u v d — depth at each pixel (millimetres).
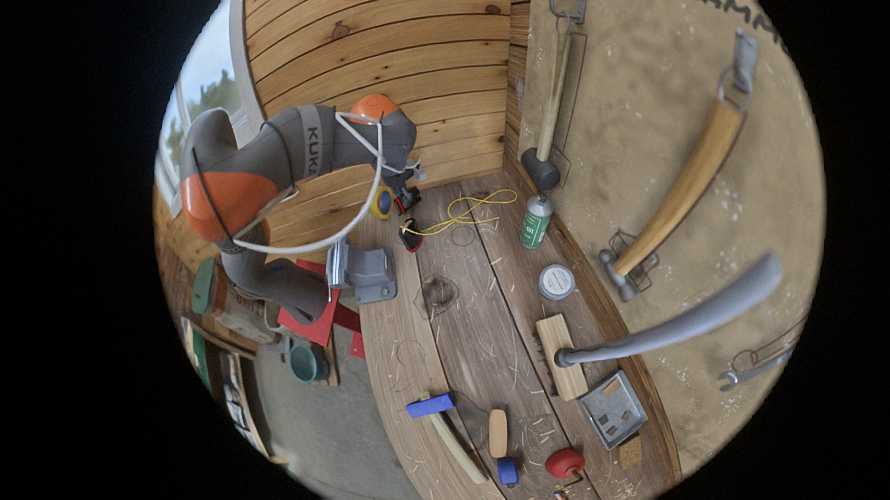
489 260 586
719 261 140
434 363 389
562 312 477
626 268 268
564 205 486
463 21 434
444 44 472
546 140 411
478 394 342
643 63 183
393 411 287
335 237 218
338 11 276
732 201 119
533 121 518
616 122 273
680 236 203
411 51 455
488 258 593
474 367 388
